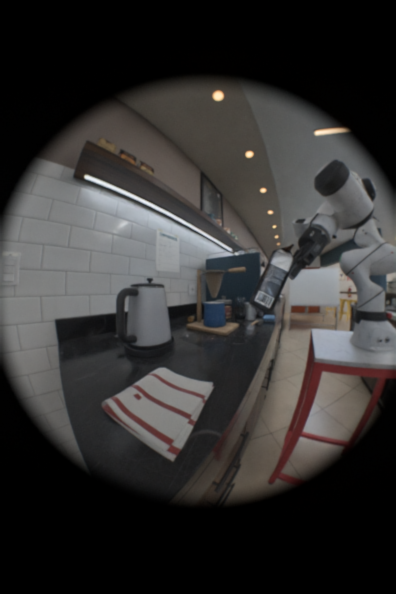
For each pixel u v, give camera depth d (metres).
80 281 0.465
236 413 0.180
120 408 0.157
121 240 0.616
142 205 0.700
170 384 0.242
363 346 0.314
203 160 1.074
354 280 0.378
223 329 0.602
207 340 0.515
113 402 0.159
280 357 1.928
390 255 0.245
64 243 0.398
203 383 0.249
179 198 0.687
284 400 1.038
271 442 0.634
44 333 0.335
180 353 0.401
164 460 0.096
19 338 0.252
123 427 0.133
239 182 1.382
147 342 0.372
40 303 0.330
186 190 1.024
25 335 0.273
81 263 0.465
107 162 0.358
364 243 0.358
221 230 1.126
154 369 0.303
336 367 0.297
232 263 1.020
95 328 0.497
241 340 0.505
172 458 0.099
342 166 0.164
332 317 4.167
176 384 0.243
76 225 0.429
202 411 0.182
